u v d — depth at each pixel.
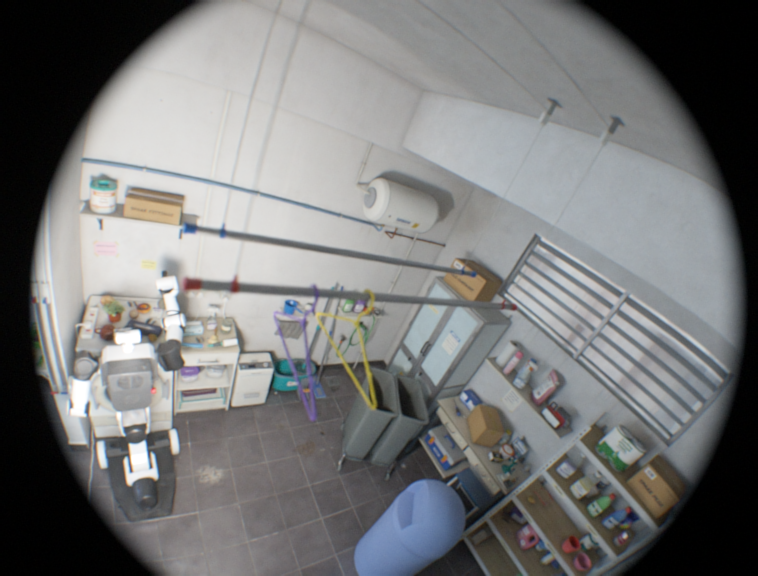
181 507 2.022
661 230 1.004
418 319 3.198
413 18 0.893
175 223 1.886
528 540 2.267
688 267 0.933
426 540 1.691
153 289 2.276
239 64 1.496
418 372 3.151
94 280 2.002
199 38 1.325
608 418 2.134
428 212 2.666
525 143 1.451
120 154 1.670
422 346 3.133
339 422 3.286
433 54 1.185
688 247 0.933
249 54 1.488
